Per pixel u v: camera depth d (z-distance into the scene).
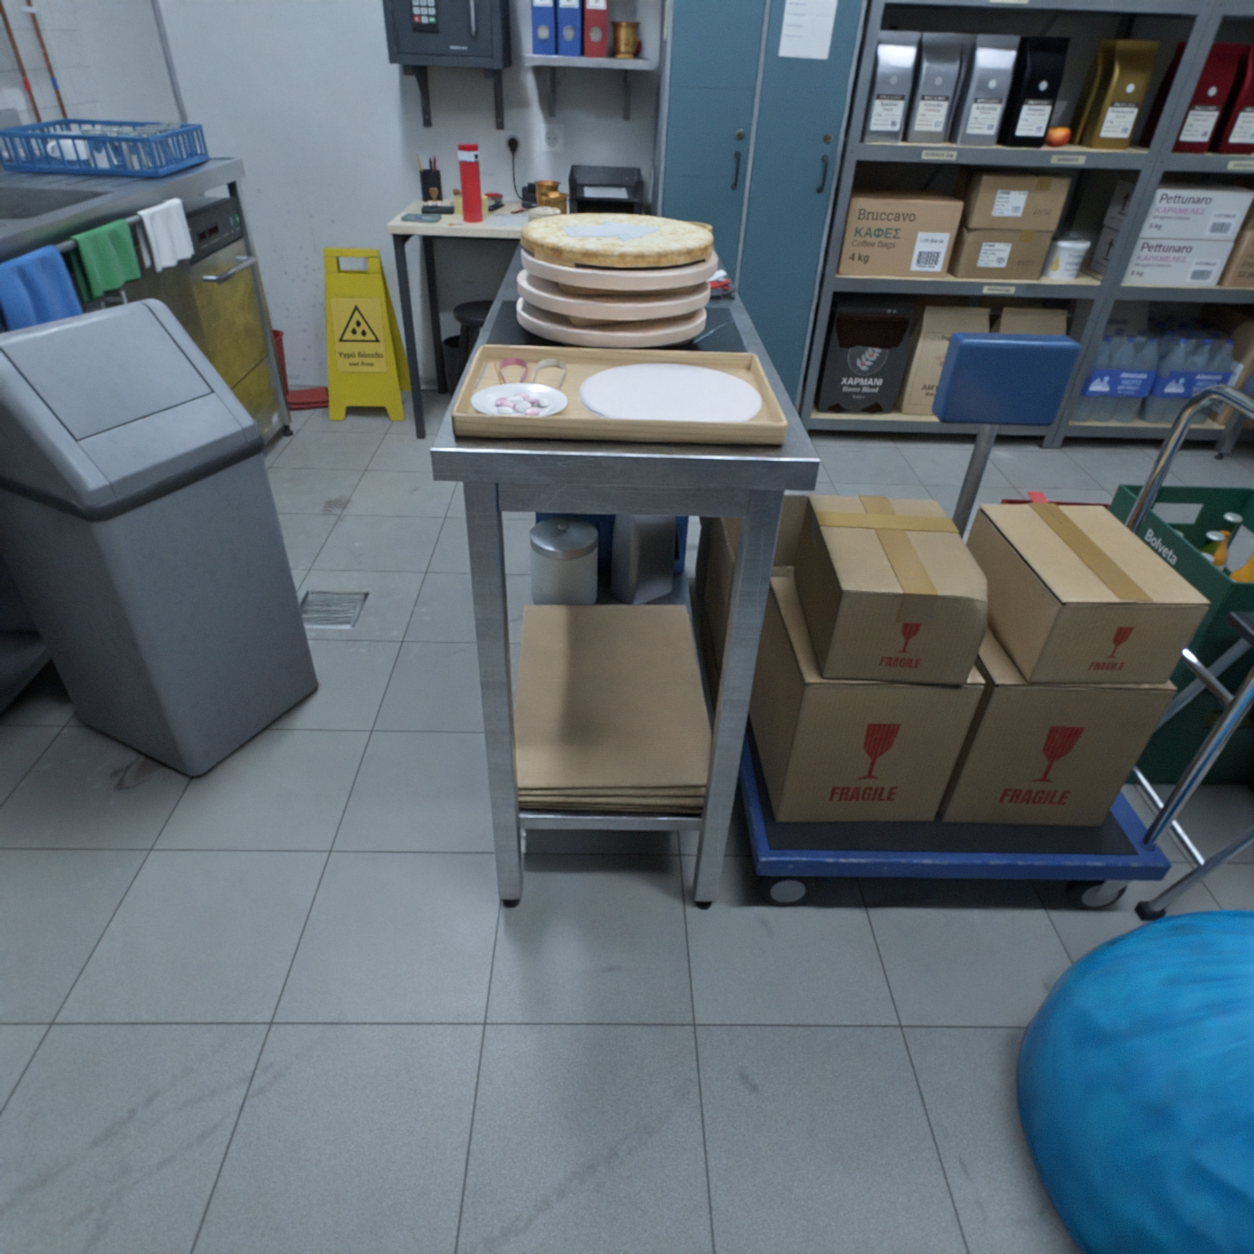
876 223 2.790
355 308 3.076
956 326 3.041
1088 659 1.225
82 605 1.490
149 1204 1.078
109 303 1.907
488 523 0.999
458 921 1.431
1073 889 1.466
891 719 1.285
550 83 2.787
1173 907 1.511
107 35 2.806
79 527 1.347
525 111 2.946
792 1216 1.092
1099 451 3.240
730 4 2.415
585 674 1.617
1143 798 1.730
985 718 1.291
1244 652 1.558
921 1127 1.187
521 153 3.014
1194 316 3.402
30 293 1.571
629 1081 1.223
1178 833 1.473
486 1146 1.146
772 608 1.447
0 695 1.611
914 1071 1.251
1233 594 1.480
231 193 2.602
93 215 1.837
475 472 0.938
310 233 3.169
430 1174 1.116
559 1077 1.224
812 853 1.372
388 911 1.443
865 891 1.513
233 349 2.608
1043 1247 1.075
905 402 3.180
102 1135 1.142
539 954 1.386
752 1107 1.200
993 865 1.374
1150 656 1.227
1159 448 3.286
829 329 3.067
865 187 2.962
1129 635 1.201
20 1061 1.218
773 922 1.453
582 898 1.478
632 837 1.595
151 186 2.083
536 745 1.453
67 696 1.866
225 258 2.542
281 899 1.455
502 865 1.380
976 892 1.521
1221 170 2.685
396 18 2.545
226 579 1.575
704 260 1.181
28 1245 1.039
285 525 2.534
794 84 2.531
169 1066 1.219
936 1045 1.285
